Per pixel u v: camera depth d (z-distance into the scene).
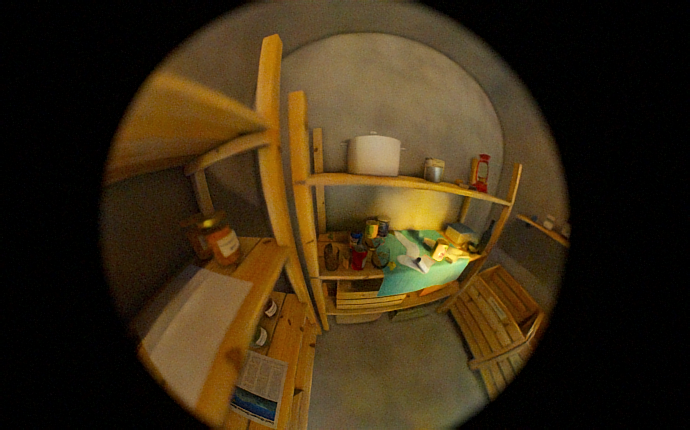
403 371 0.445
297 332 0.372
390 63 0.304
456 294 0.652
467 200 0.626
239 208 0.541
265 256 0.299
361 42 0.236
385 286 0.493
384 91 0.414
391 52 0.254
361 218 0.784
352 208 0.755
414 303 0.648
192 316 0.104
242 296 0.180
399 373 0.440
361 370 0.522
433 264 0.470
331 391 0.383
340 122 0.525
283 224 0.312
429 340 0.609
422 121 0.470
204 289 0.168
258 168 0.644
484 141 0.410
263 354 0.264
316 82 0.406
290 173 0.664
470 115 0.352
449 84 0.283
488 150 0.432
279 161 0.261
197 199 0.278
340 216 0.783
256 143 0.200
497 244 0.576
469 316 0.484
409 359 0.520
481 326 0.334
